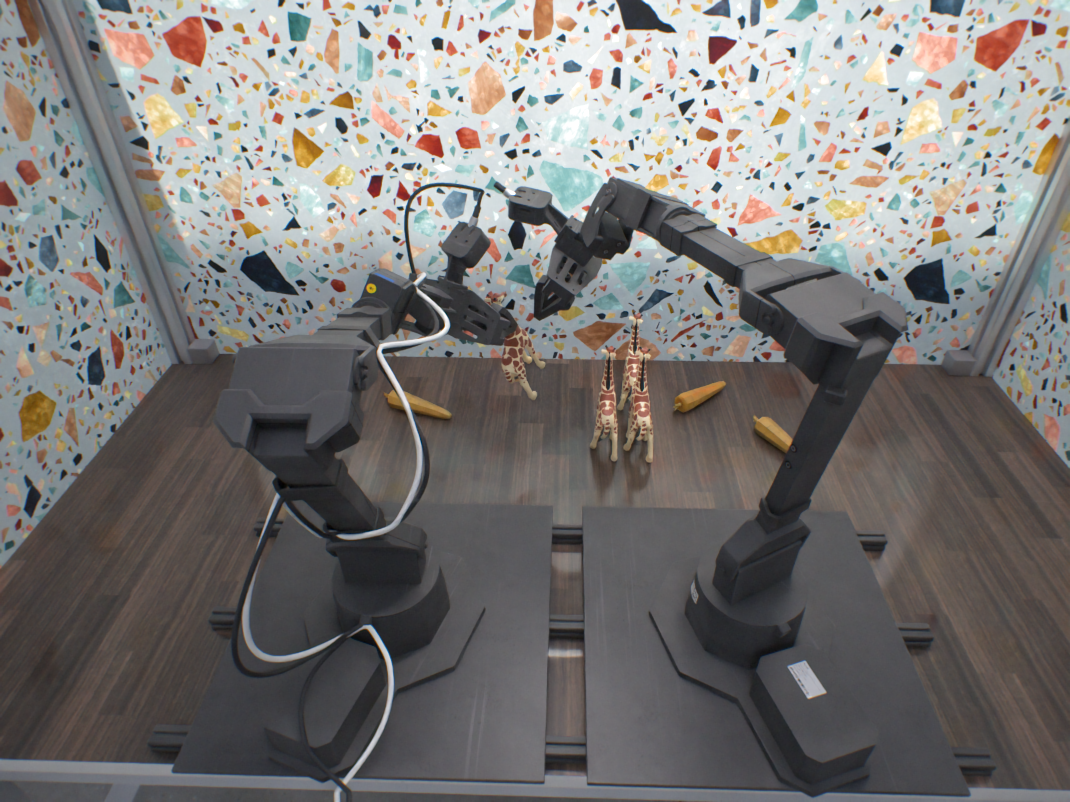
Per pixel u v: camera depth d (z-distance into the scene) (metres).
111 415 1.153
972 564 0.934
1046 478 1.070
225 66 1.040
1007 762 0.723
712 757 0.702
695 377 1.290
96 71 1.046
